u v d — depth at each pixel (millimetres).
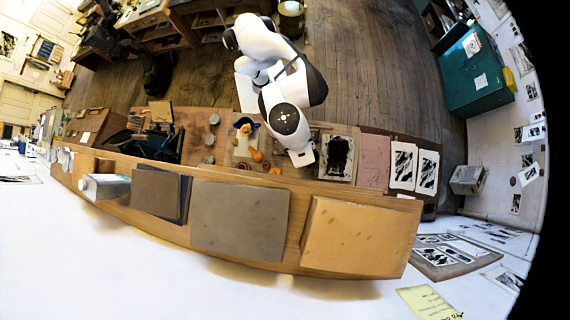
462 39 734
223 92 2146
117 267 313
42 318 77
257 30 443
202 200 403
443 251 421
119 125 1471
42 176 707
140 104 2461
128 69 2619
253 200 377
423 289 256
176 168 524
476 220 858
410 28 1550
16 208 277
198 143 1346
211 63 2216
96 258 310
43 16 1569
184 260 436
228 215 388
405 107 1617
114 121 1401
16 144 974
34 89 2273
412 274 354
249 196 380
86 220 472
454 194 1340
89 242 359
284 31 1854
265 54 479
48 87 2672
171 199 471
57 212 424
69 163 572
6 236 150
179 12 1523
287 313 278
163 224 526
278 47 435
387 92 1684
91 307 169
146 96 2442
